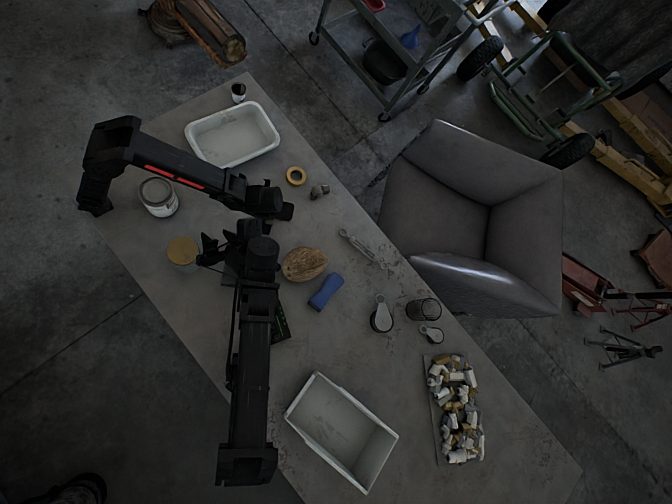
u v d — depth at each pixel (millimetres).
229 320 894
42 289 1538
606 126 2766
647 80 2569
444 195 1594
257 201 745
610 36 1988
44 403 1425
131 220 907
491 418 985
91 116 1810
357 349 951
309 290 966
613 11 1934
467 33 1874
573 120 2693
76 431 1424
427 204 1556
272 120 1093
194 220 946
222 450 451
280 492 1532
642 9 1894
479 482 927
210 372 850
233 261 669
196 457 1496
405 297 1028
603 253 2376
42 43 1860
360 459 854
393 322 972
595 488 1882
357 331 965
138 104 1890
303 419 865
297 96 2150
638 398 2110
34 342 1476
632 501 1911
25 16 1881
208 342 868
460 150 1447
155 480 1439
